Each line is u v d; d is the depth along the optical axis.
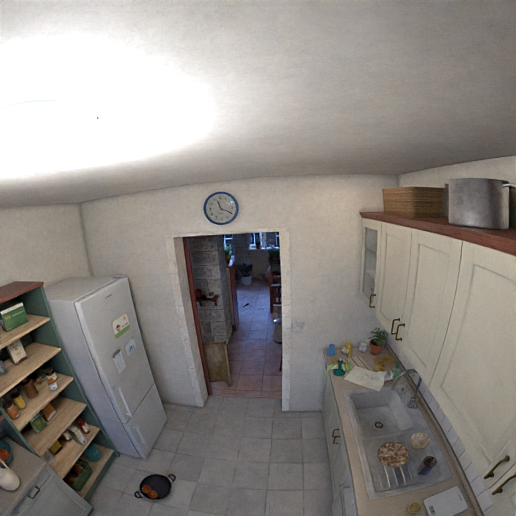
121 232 2.171
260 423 2.290
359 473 0.905
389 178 1.729
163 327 2.359
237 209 1.928
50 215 1.799
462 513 0.408
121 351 1.764
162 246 2.144
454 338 0.717
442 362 0.774
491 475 0.287
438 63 0.210
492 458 0.330
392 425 1.317
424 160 1.003
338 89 0.367
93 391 1.596
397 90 0.336
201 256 3.644
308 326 2.138
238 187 1.927
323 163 1.259
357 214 1.843
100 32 0.163
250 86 0.364
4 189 0.781
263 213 1.952
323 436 2.010
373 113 0.474
